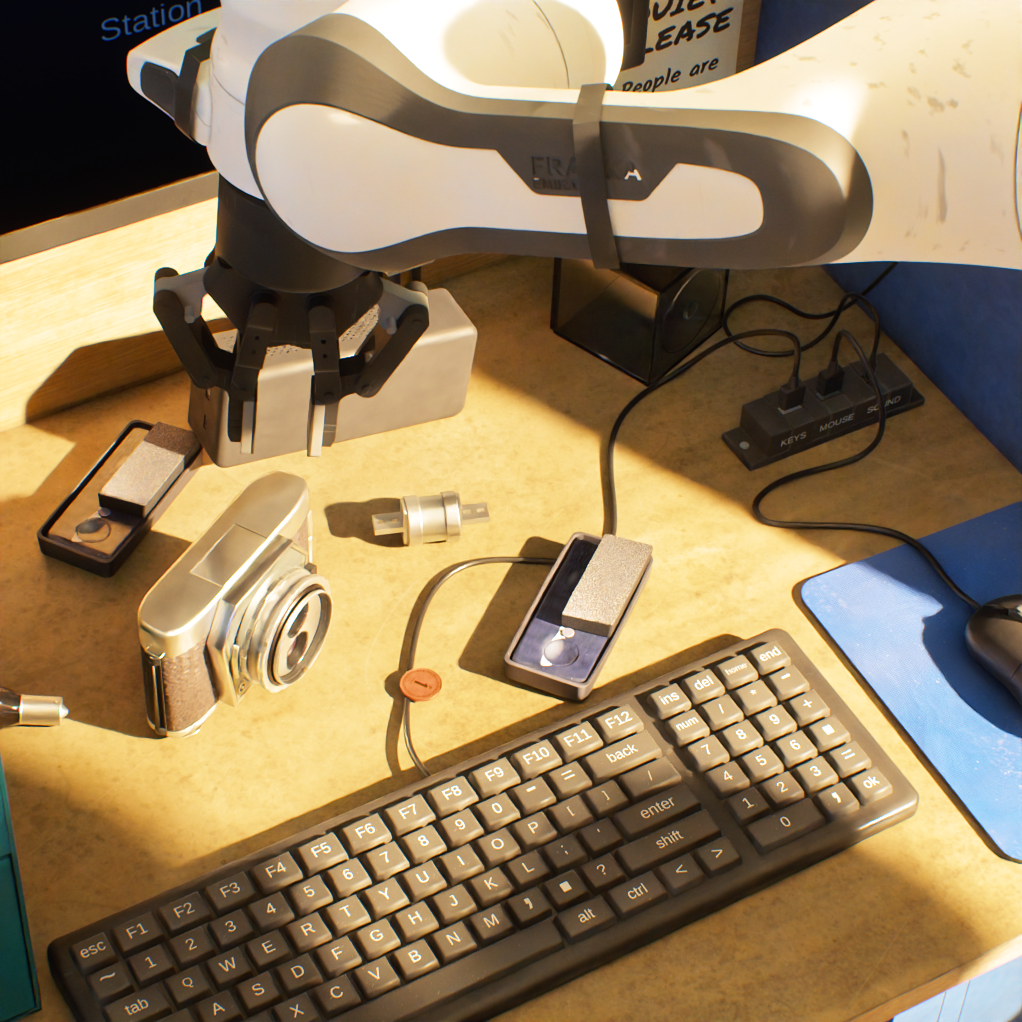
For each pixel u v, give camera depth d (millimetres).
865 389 1565
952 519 1525
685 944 1307
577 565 1467
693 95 937
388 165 977
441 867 1312
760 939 1311
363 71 974
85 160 1327
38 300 1493
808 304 1654
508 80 1014
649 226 951
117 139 1328
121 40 1289
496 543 1497
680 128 926
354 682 1419
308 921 1280
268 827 1348
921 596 1475
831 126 914
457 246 996
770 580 1485
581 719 1382
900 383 1570
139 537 1479
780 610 1469
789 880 1338
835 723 1383
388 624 1450
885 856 1351
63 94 1292
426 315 1234
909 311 1603
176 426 1554
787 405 1541
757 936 1313
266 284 1184
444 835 1324
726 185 928
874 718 1416
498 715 1407
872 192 922
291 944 1278
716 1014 1279
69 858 1330
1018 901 1334
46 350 1521
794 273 1675
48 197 1330
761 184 922
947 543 1505
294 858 1311
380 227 996
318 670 1424
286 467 1533
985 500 1537
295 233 1021
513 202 968
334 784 1370
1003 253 937
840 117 914
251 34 1093
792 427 1539
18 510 1500
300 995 1252
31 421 1552
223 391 1459
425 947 1275
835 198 918
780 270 1676
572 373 1600
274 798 1362
